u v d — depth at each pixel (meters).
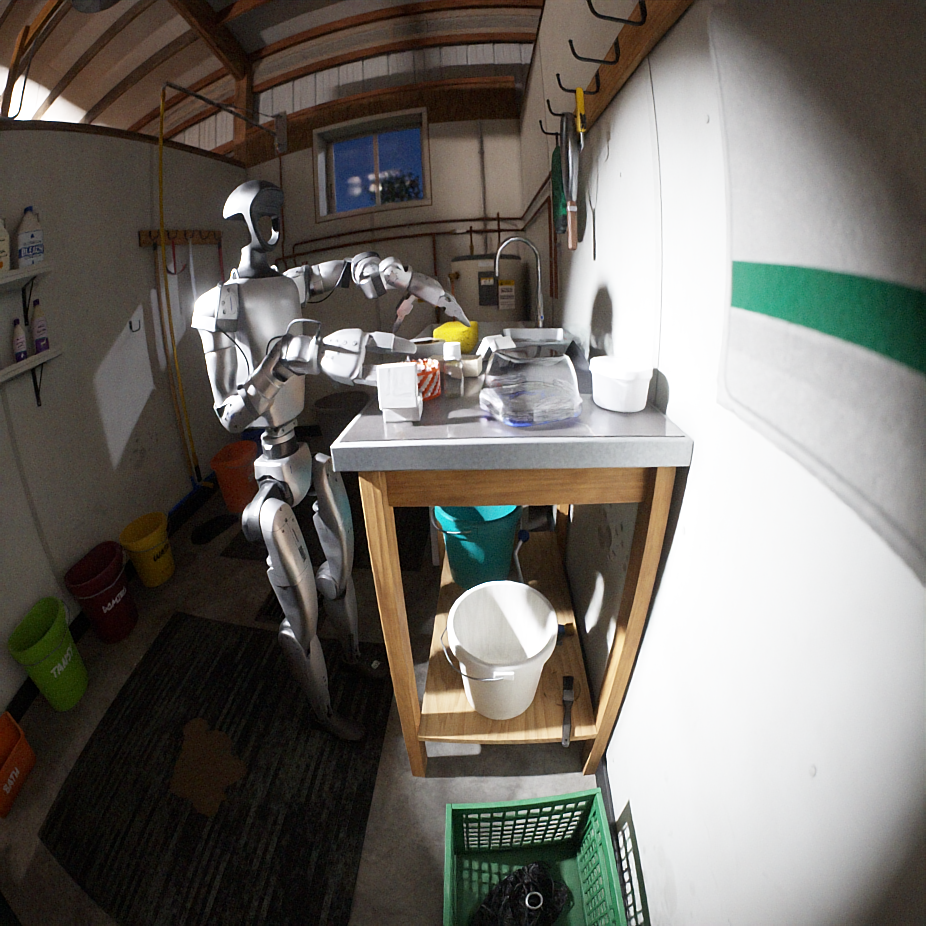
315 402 3.019
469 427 0.610
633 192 0.663
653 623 0.668
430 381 0.749
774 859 0.197
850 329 0.125
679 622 0.558
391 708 1.169
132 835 0.615
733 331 0.256
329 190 2.889
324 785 0.916
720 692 0.404
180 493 2.202
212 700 1.130
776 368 0.202
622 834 0.648
